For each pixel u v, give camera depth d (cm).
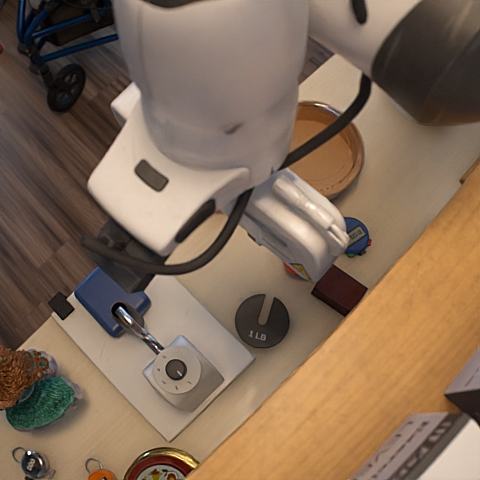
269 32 21.4
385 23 24.4
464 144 105.2
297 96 30.9
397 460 28.0
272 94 25.6
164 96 25.0
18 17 155.9
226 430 91.4
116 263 36.3
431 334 35.8
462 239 37.5
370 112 107.2
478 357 33.4
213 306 97.3
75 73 196.0
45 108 203.9
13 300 183.5
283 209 37.6
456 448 24.8
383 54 25.4
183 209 31.8
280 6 20.6
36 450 90.4
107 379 94.0
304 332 95.8
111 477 86.7
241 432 34.3
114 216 32.9
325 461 33.7
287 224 37.3
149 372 77.7
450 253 37.3
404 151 104.8
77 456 90.2
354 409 34.6
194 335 94.3
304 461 33.7
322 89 108.8
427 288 36.6
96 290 93.2
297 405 34.7
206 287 98.2
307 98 108.2
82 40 212.4
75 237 189.4
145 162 32.2
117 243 35.0
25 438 91.0
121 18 22.2
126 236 36.2
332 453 33.8
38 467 86.7
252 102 25.3
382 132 106.0
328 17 26.2
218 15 19.8
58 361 94.9
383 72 26.3
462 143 105.3
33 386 78.7
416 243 37.5
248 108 25.7
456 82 23.8
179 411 90.8
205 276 98.7
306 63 207.1
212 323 94.8
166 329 94.7
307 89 108.8
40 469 86.6
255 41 21.5
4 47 213.2
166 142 30.4
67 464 89.8
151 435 91.2
